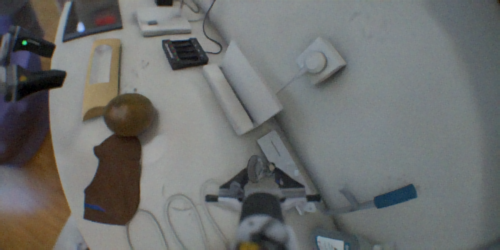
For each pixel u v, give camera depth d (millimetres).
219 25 437
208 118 309
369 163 244
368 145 237
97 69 224
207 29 431
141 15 304
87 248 268
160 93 278
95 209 152
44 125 555
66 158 153
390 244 153
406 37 130
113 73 224
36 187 440
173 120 271
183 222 210
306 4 224
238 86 334
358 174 270
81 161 166
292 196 189
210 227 226
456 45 71
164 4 379
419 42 118
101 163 180
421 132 154
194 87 323
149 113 203
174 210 211
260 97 292
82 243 294
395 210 213
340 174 307
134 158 211
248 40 373
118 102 165
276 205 79
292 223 300
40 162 512
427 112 139
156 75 288
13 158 304
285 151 360
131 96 180
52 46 116
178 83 307
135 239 165
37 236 307
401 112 174
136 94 191
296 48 282
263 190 177
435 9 76
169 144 250
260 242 107
